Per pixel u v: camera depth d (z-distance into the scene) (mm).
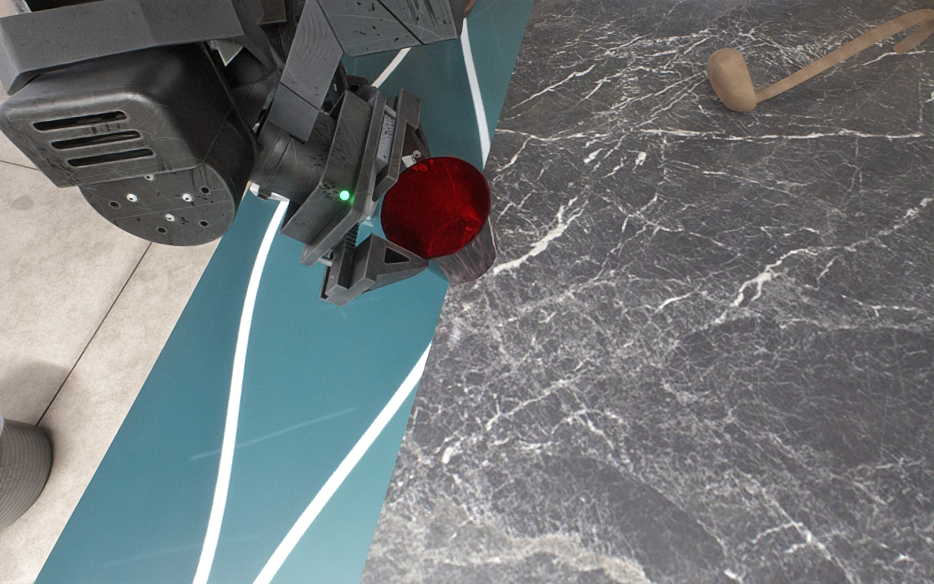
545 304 419
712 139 489
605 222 452
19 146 144
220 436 384
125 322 1185
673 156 482
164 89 145
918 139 477
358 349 411
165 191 172
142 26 154
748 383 382
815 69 494
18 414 1097
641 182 470
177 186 171
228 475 371
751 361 389
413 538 345
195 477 371
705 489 350
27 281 1249
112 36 152
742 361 390
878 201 448
